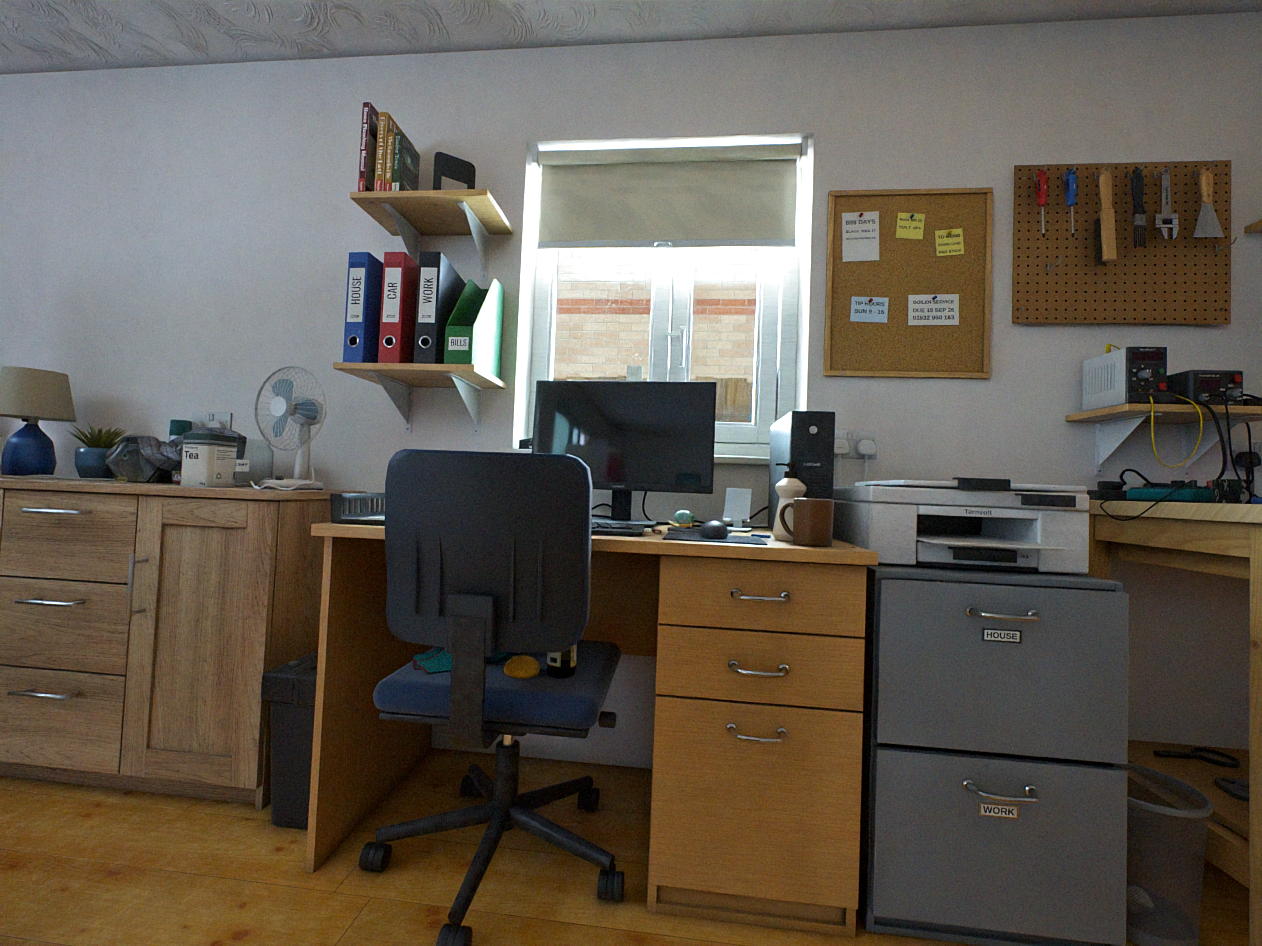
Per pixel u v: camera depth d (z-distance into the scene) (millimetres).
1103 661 1017
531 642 1004
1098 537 1439
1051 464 1559
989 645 1040
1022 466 1567
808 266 1678
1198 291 1513
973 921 1025
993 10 1574
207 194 1886
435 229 1743
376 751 1391
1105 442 1520
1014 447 1571
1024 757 1155
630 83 1736
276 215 1854
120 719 1397
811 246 1655
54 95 1969
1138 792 1288
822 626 1057
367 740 1348
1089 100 1584
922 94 1637
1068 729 1020
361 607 1301
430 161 1801
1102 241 1495
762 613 1070
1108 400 1433
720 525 1155
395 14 1670
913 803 1044
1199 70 1555
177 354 1875
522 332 1792
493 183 1774
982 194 1597
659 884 1072
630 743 1658
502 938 1013
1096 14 1574
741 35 1695
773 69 1688
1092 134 1580
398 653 1483
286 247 1846
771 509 1506
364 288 1529
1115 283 1537
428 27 1709
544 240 1803
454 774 1573
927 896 1035
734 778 1064
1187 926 1034
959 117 1622
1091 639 1021
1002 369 1583
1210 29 1556
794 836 1048
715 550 1063
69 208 1944
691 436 1447
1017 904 1018
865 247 1627
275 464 1820
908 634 1057
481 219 1665
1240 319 1520
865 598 1051
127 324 1901
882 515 1156
